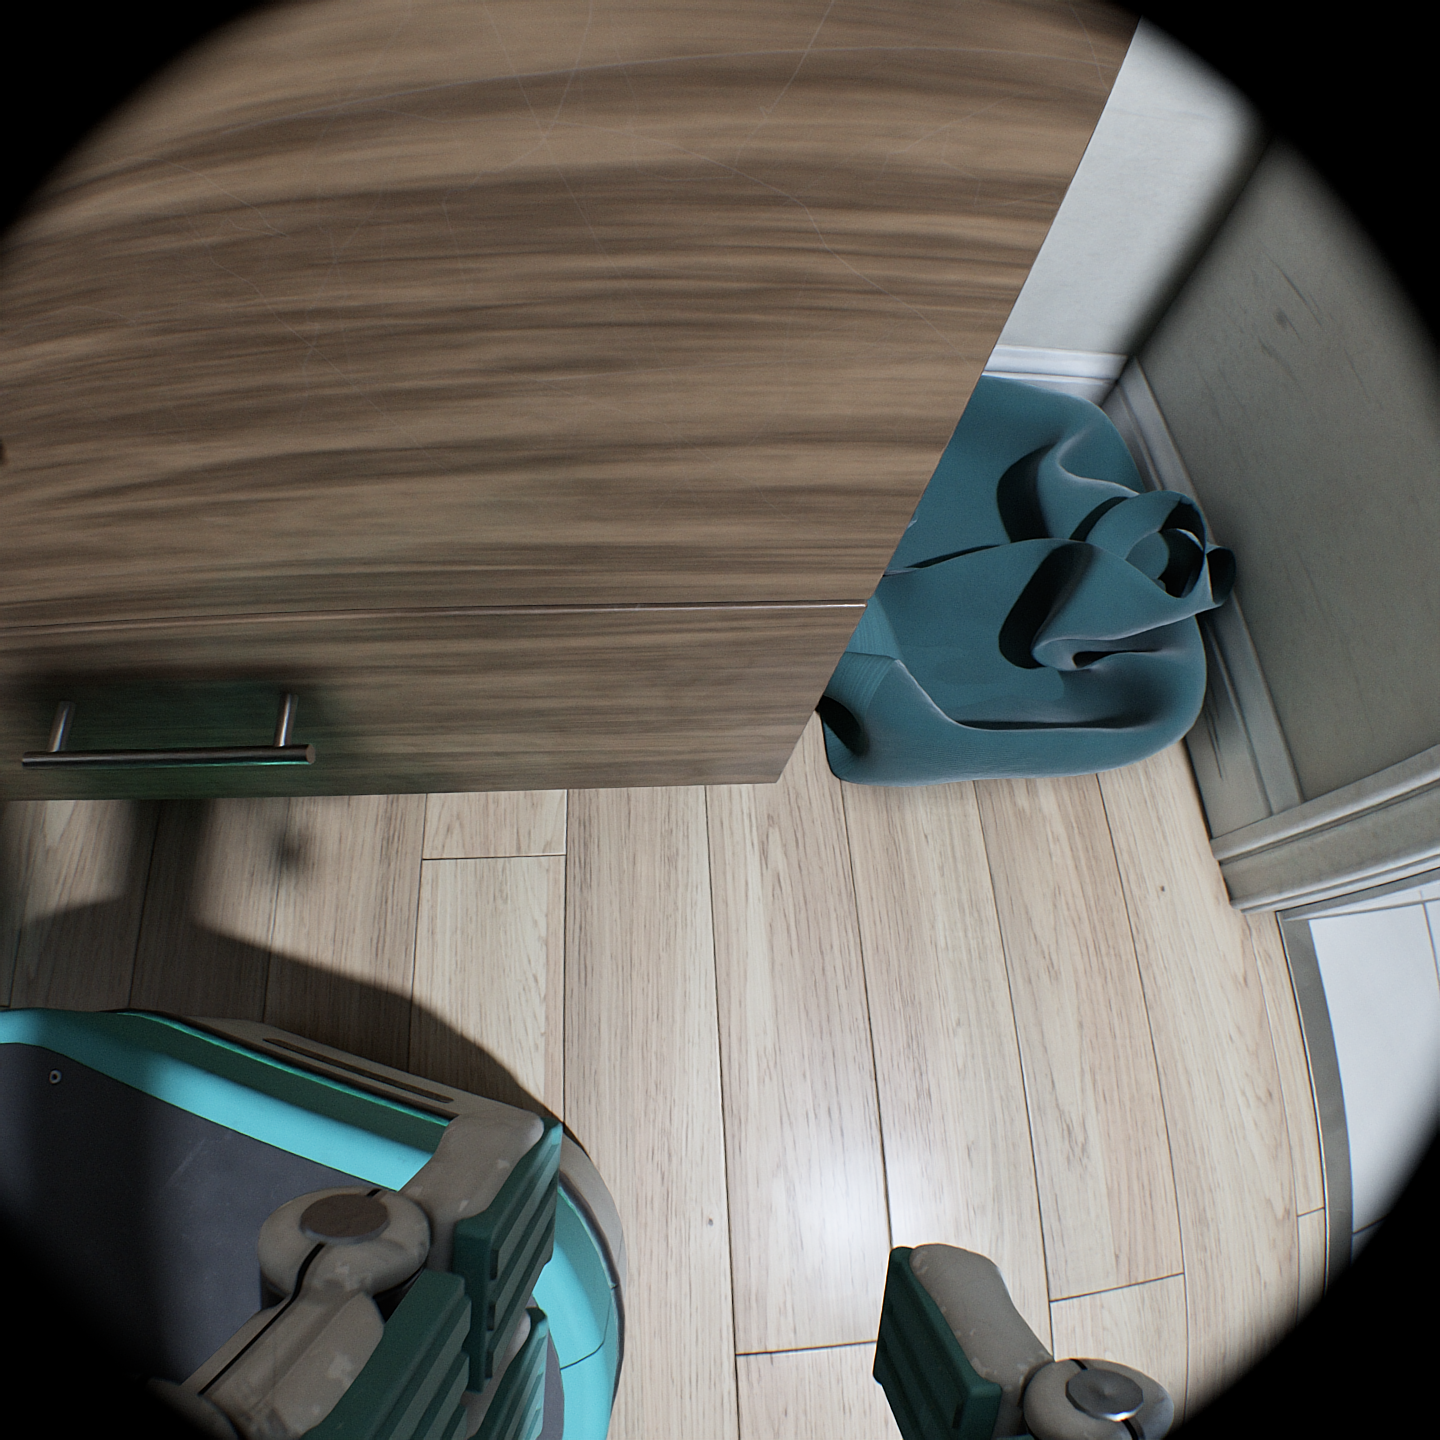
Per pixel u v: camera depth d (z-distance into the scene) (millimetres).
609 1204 495
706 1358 513
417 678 357
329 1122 343
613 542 263
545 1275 318
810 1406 501
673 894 644
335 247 153
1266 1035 611
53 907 613
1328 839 542
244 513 236
